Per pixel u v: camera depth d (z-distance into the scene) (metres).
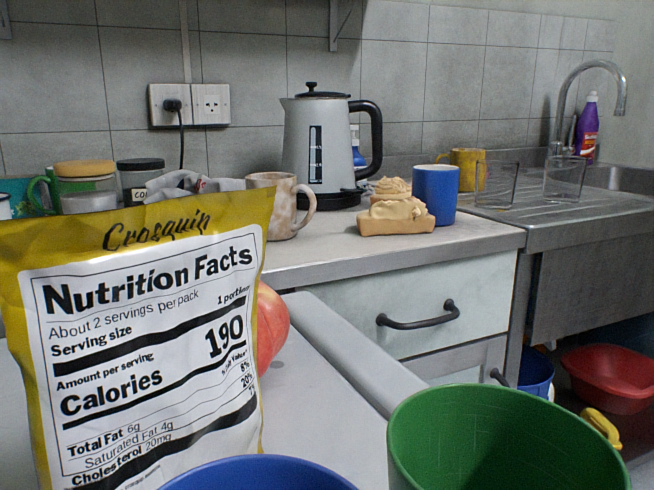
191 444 0.238
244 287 0.252
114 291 0.200
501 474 0.199
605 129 1.664
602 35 1.534
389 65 1.248
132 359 0.209
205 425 0.240
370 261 0.686
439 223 0.820
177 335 0.222
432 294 0.767
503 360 0.882
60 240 0.187
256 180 0.719
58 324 0.190
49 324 0.190
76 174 0.698
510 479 0.197
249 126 1.136
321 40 1.155
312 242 0.741
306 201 0.949
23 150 0.959
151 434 0.222
